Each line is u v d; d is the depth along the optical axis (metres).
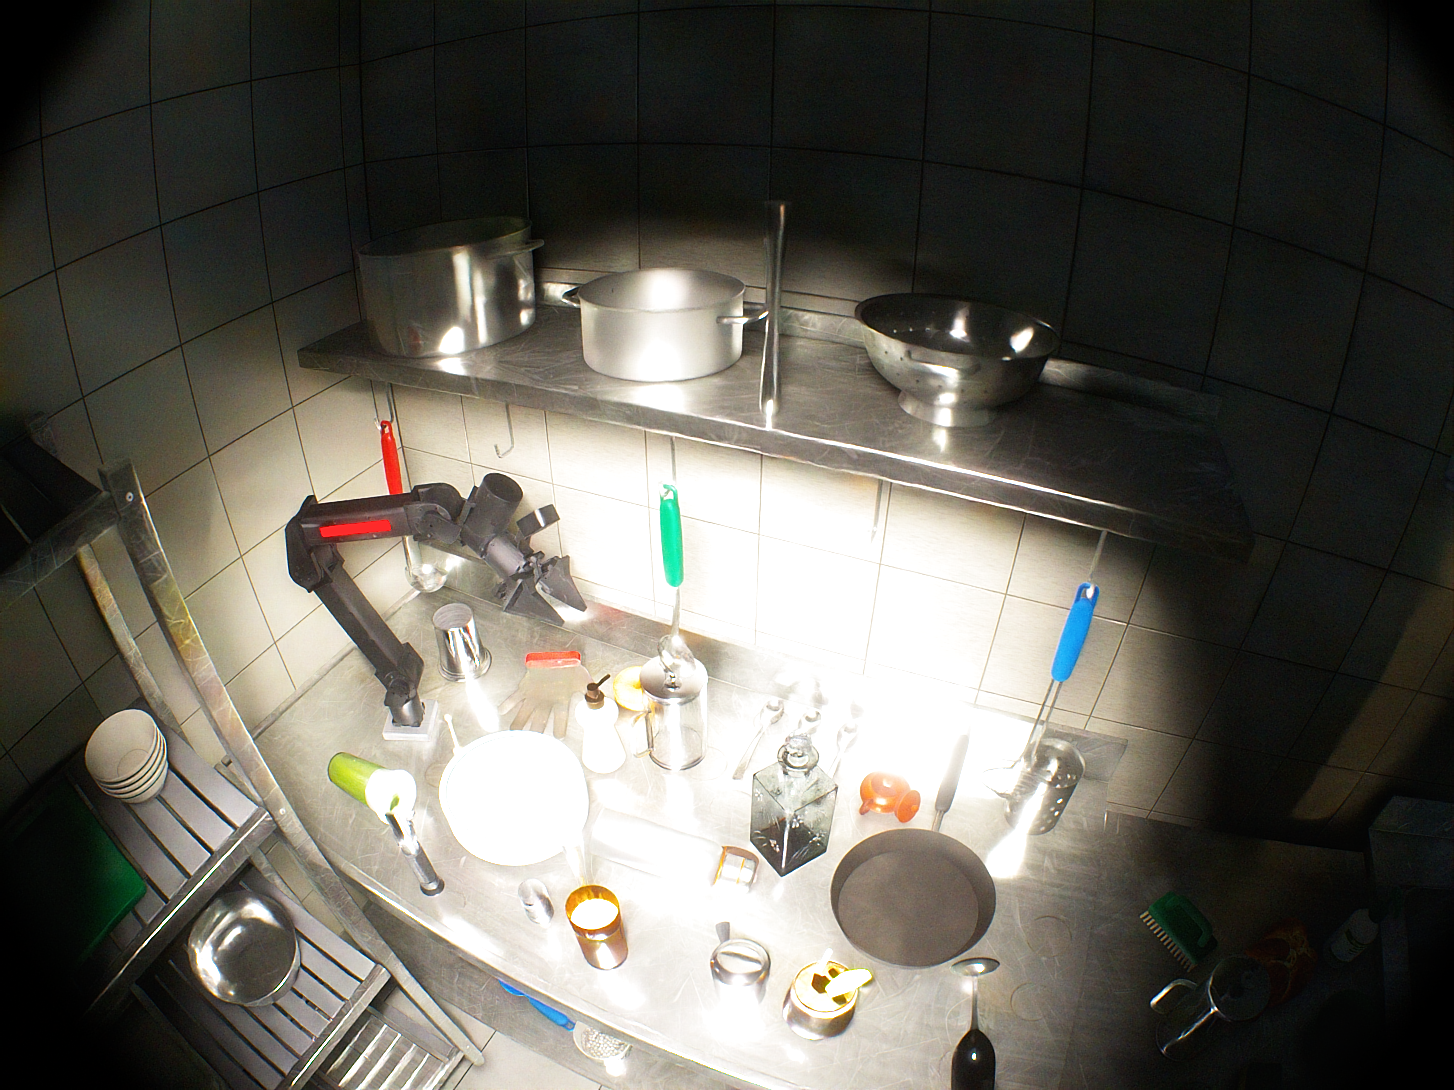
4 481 0.552
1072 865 1.021
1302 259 0.692
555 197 1.064
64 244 0.654
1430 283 0.608
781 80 0.856
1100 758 1.141
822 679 1.292
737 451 1.165
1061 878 1.003
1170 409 0.856
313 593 1.316
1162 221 0.757
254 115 0.899
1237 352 0.789
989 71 0.753
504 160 1.062
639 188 1.008
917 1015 0.827
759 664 1.332
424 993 1.151
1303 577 0.875
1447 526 0.724
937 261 0.904
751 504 1.203
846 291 0.973
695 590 1.341
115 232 0.735
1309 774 1.005
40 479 0.555
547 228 1.097
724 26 0.841
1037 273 0.858
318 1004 0.946
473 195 1.116
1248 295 0.749
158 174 0.772
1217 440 0.801
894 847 1.063
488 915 0.944
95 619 0.836
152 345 0.863
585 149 1.006
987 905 0.947
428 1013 1.167
